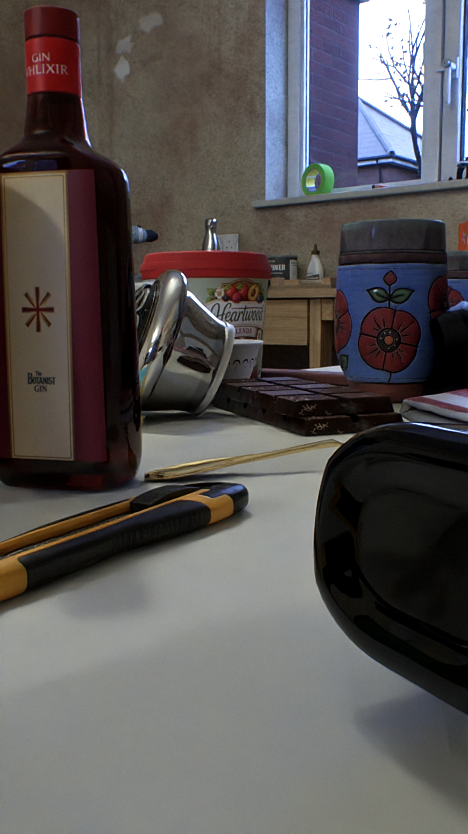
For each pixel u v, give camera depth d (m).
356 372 0.594
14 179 0.299
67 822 0.112
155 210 3.442
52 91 0.299
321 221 2.946
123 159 3.525
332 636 0.175
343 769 0.125
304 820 0.112
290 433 0.457
